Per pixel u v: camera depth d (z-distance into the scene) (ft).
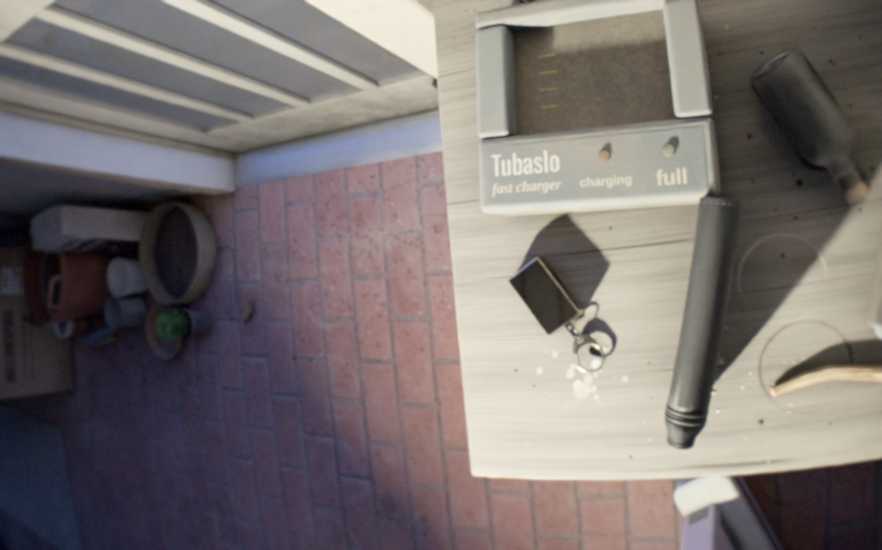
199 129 4.379
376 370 4.321
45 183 4.311
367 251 4.504
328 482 4.349
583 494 3.586
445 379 4.094
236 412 4.826
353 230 4.582
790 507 3.045
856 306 1.006
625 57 1.170
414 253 4.340
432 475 4.016
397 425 4.185
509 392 1.257
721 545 2.303
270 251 4.892
